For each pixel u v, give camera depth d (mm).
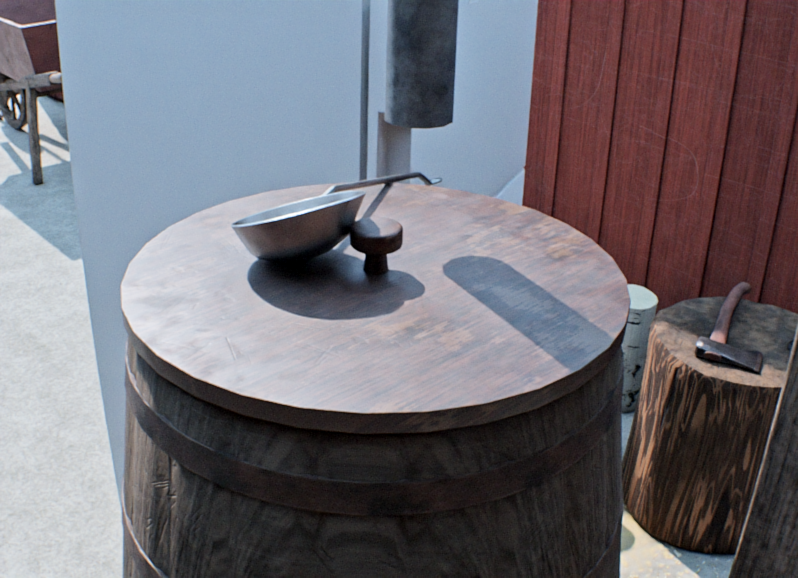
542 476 740
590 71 2362
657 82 2230
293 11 1229
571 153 2489
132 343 772
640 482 1947
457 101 1388
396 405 675
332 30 1219
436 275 864
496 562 750
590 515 812
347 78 1239
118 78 1394
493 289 842
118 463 1779
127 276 845
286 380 699
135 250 1524
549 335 772
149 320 773
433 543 718
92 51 1393
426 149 1313
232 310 792
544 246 931
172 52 1334
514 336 768
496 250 918
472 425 696
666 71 2193
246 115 1328
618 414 847
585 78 2380
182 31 1312
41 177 3672
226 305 800
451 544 722
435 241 932
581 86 2397
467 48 1379
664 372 1823
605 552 857
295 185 1343
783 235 2110
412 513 703
